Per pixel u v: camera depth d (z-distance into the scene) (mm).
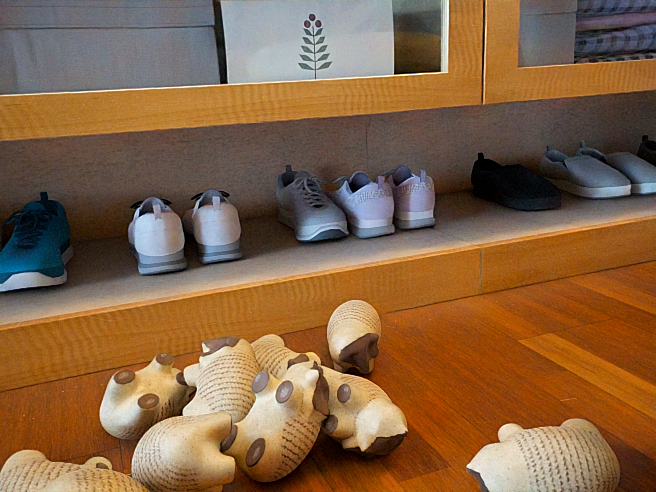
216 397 644
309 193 1194
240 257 1051
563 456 521
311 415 604
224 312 912
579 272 1150
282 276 956
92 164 1214
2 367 817
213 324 910
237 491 601
